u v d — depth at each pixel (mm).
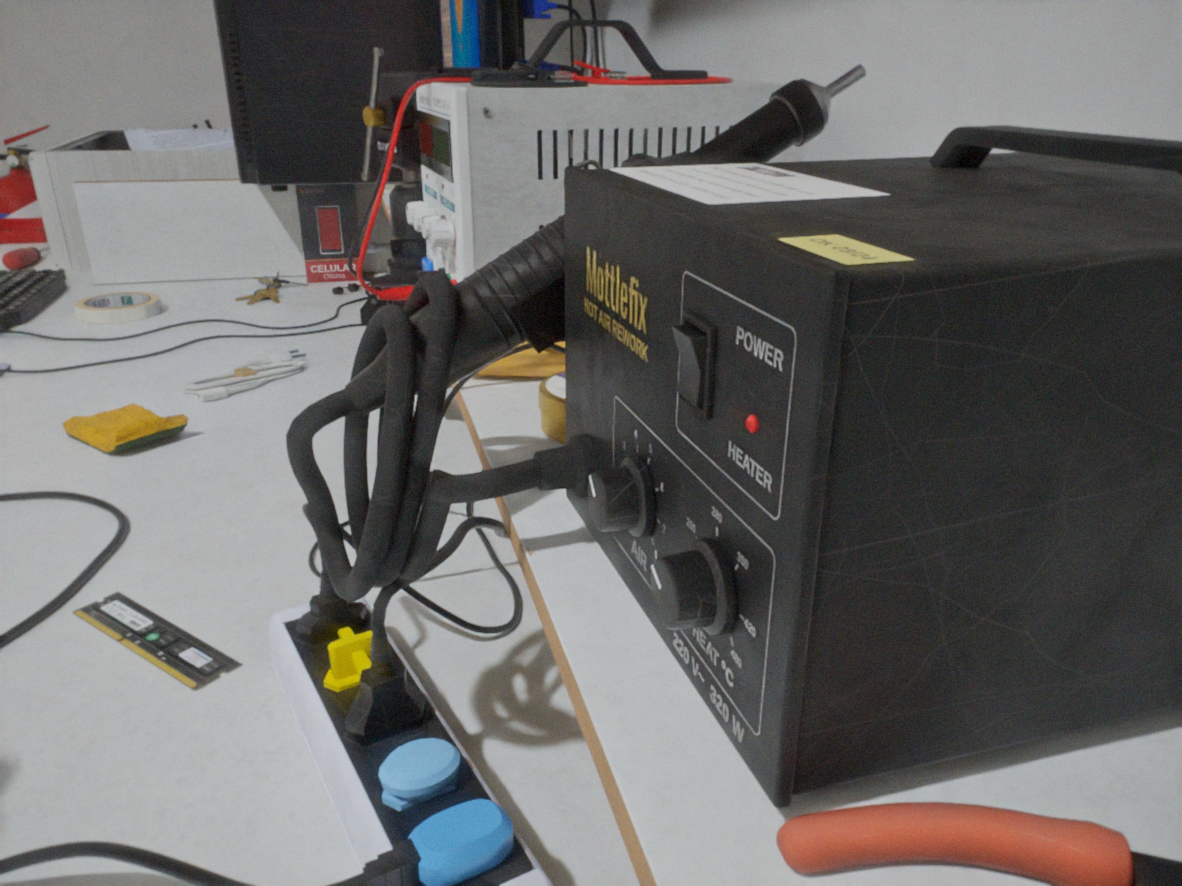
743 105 670
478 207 634
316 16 1225
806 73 795
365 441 433
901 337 196
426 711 450
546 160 637
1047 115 536
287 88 1248
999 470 218
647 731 275
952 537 221
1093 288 206
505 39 914
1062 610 242
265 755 480
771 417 214
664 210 261
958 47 604
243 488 770
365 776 410
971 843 226
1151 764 265
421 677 539
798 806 249
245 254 1454
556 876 411
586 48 1339
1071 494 228
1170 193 285
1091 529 234
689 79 701
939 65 624
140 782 464
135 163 1465
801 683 223
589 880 409
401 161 779
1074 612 244
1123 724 281
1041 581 236
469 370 393
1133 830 243
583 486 354
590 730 284
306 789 459
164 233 1415
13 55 2496
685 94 653
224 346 1136
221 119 2666
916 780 258
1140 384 221
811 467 201
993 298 199
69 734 496
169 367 1060
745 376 225
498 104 614
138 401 958
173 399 964
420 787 389
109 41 2534
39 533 699
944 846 227
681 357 253
